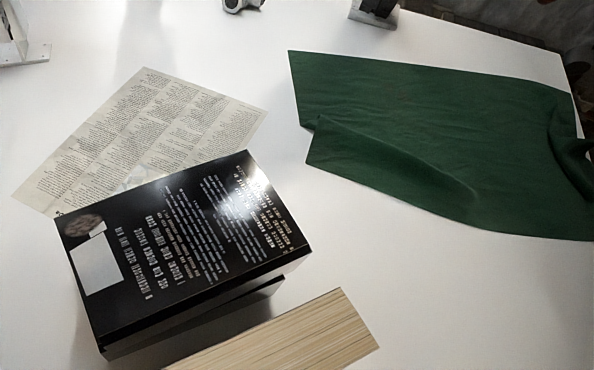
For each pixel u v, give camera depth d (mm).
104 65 487
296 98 455
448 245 354
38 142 416
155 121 431
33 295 326
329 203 377
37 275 335
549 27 1651
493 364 297
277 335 202
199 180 263
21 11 448
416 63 505
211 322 316
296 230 252
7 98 455
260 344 200
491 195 386
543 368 295
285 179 391
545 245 356
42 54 492
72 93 458
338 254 348
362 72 487
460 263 345
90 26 537
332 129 415
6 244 351
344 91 465
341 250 350
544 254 351
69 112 440
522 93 478
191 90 460
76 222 246
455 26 562
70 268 339
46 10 564
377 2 526
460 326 314
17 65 489
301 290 330
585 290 331
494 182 395
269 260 243
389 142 421
